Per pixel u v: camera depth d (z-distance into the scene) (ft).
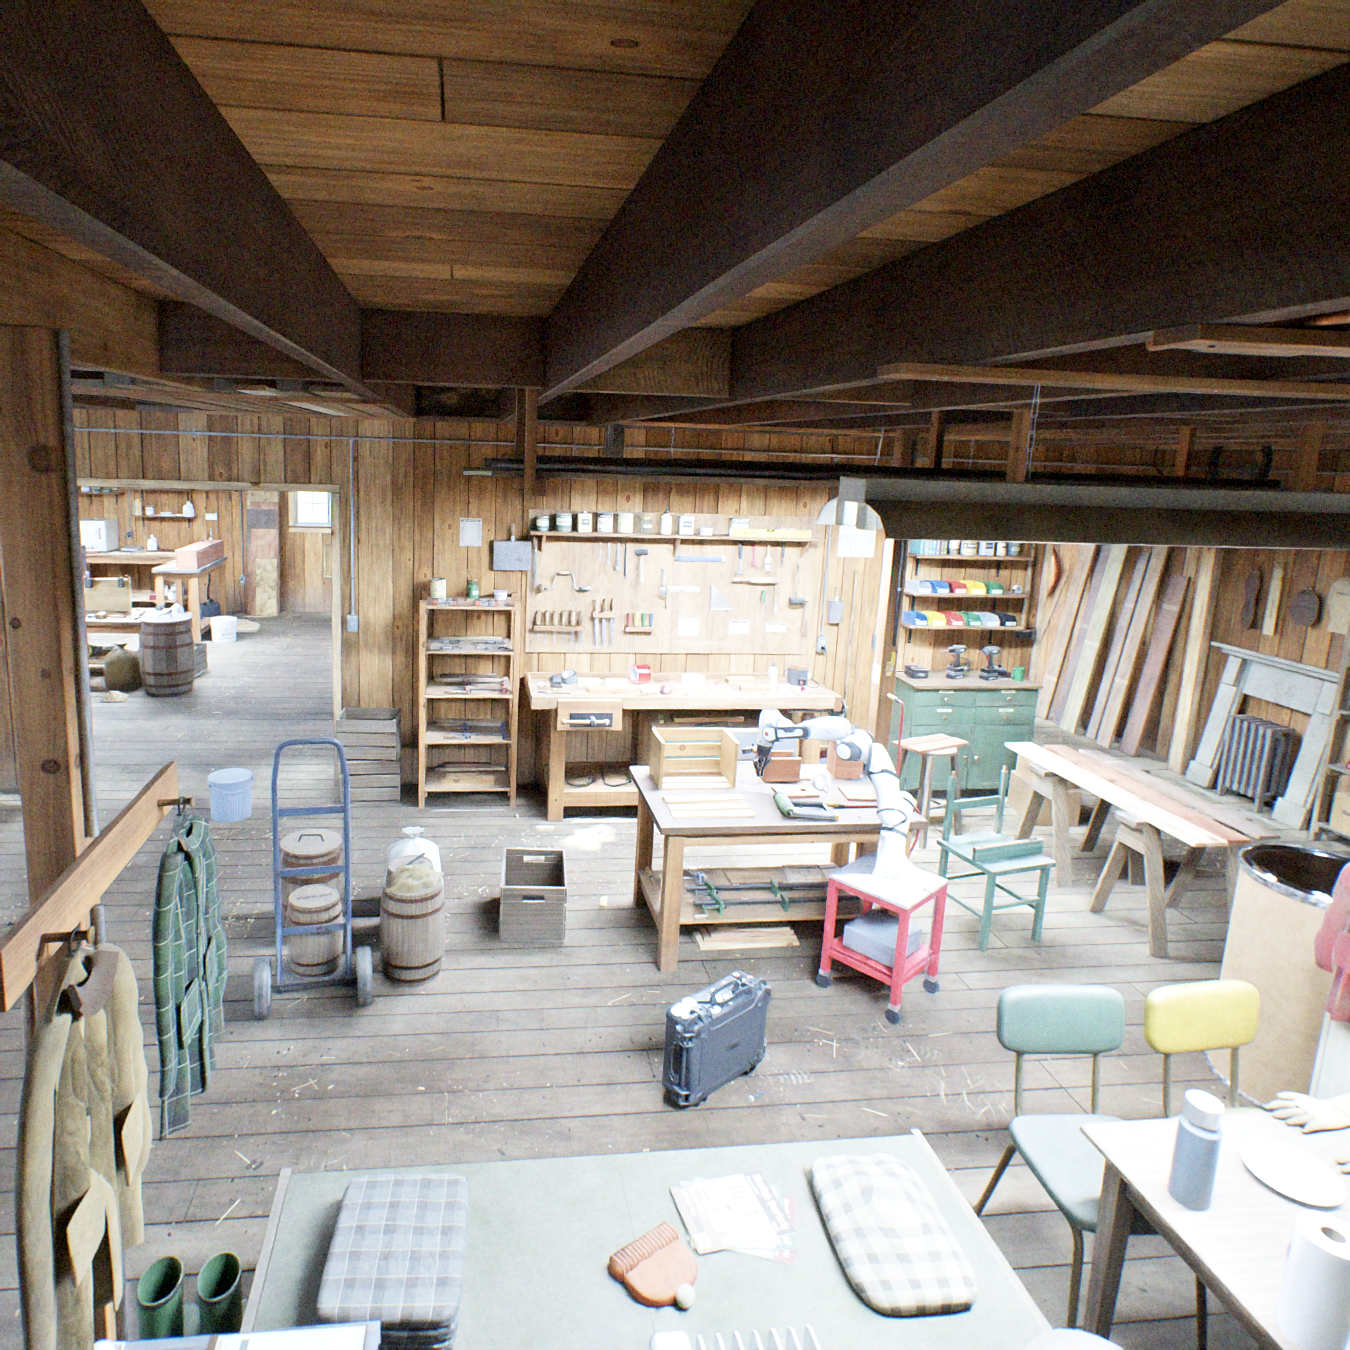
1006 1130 10.751
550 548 20.630
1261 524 5.203
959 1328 6.833
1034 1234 9.308
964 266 5.071
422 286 7.531
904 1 1.721
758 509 21.097
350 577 20.279
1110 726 25.753
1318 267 2.963
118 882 16.067
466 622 20.842
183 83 3.147
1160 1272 8.919
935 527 4.908
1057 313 4.267
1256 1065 11.306
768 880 15.369
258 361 8.950
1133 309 3.779
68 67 2.240
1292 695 20.972
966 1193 9.801
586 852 17.994
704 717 20.204
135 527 41.130
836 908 14.585
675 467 10.724
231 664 32.093
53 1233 4.359
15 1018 12.222
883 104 1.803
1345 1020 9.025
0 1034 11.882
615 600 21.021
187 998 6.353
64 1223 4.605
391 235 5.733
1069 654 29.091
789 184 2.325
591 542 20.716
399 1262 6.860
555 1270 7.207
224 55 3.126
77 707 5.214
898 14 1.744
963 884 17.086
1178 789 16.249
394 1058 11.695
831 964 14.231
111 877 5.585
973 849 14.714
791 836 13.798
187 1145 10.121
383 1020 12.467
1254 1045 11.321
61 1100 4.538
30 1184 4.165
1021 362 7.735
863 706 22.291
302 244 5.509
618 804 19.615
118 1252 5.036
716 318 8.721
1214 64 2.934
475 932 14.853
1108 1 1.173
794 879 15.522
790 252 2.467
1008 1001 8.933
